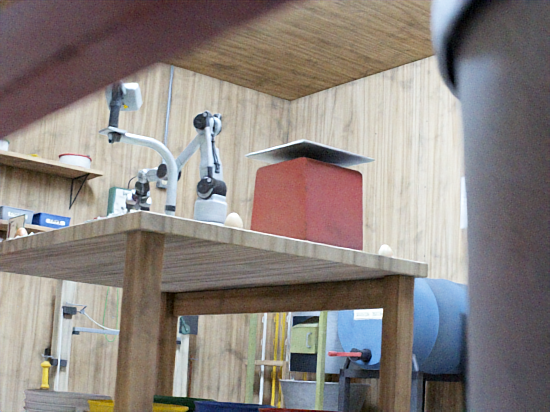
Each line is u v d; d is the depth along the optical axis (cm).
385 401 222.3
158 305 179.3
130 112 524.7
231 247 195.3
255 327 489.0
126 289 179.5
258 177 235.3
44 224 457.5
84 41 26.6
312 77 556.8
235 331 555.8
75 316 486.2
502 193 35.5
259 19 24.2
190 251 205.6
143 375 175.1
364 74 545.5
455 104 487.0
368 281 239.6
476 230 38.5
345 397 424.2
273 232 226.2
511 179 34.8
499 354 35.1
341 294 247.2
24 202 474.3
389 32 476.5
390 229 511.2
